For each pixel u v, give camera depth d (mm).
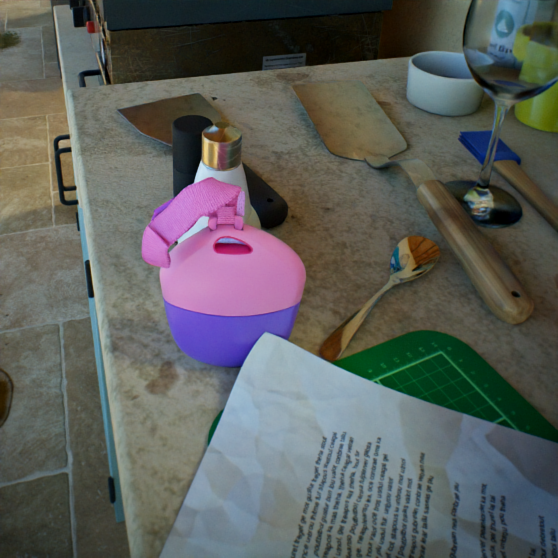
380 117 649
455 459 315
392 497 297
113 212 506
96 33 1058
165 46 859
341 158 592
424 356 375
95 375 1445
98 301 418
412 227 496
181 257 334
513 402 347
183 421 334
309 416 335
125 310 407
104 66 930
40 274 1751
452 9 959
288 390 346
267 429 328
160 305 412
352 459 314
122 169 566
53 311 1624
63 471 1236
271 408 338
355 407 341
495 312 401
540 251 472
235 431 326
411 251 459
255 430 327
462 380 360
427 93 675
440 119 672
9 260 1802
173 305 347
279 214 484
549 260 462
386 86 750
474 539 280
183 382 357
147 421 334
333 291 428
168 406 343
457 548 277
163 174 560
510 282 407
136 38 842
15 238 1894
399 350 379
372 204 524
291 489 299
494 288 405
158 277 437
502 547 277
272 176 560
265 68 919
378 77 775
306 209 515
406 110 691
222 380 359
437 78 659
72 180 2195
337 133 621
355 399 345
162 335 389
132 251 462
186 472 309
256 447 318
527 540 280
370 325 400
